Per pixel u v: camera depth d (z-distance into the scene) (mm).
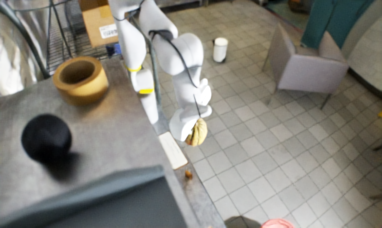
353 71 2946
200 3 4096
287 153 2128
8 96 443
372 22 2476
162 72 2867
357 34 2529
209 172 1978
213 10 4072
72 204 269
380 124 2398
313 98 2635
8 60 570
